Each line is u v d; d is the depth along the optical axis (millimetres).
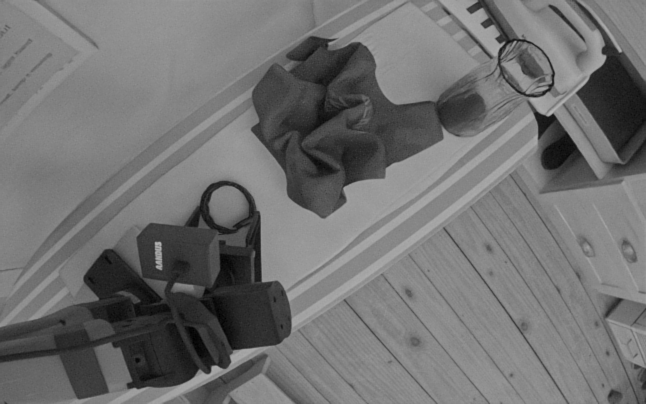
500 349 1358
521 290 1374
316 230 533
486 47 564
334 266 531
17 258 695
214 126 548
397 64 547
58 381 211
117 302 389
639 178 765
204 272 324
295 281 528
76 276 535
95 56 400
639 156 831
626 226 909
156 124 676
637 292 995
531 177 1327
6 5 227
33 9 252
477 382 1350
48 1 272
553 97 555
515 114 540
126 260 522
